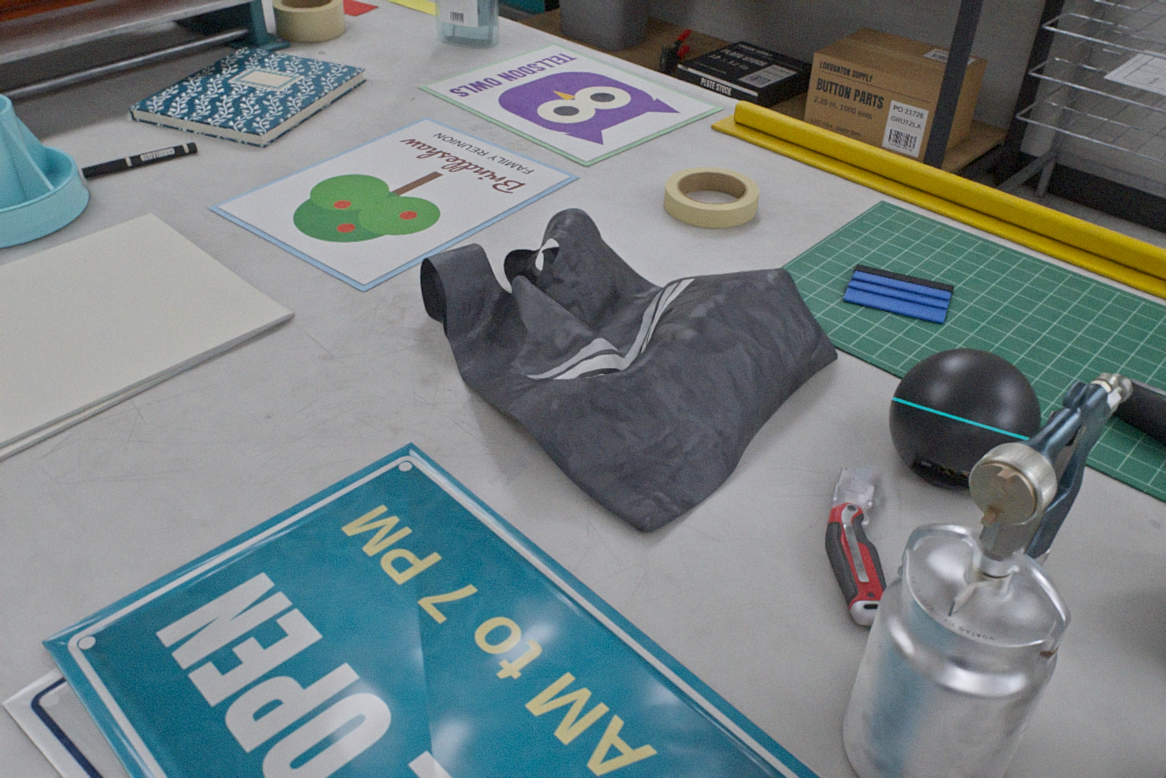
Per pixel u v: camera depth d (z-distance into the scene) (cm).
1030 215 115.5
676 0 389.7
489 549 76.6
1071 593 75.2
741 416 86.0
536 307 95.3
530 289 97.1
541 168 127.9
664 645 70.9
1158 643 71.8
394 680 67.3
